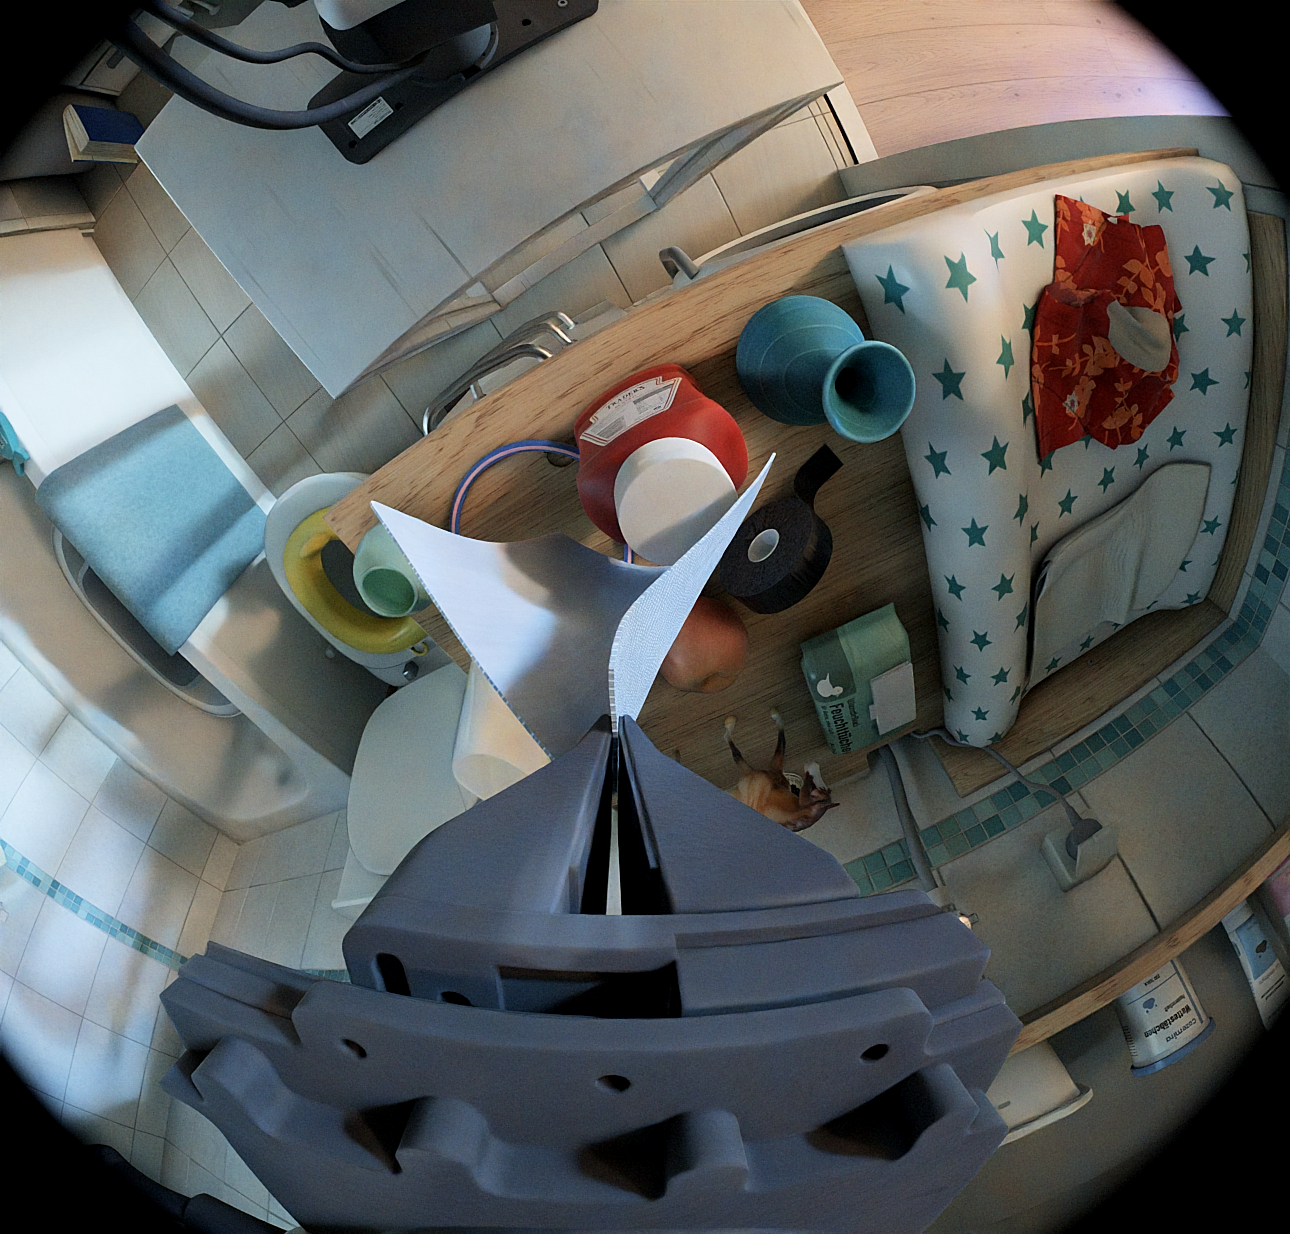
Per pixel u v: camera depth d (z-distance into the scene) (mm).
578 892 53
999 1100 194
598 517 234
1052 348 274
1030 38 541
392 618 1002
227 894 1087
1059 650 488
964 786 515
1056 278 249
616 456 212
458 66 191
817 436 351
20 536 791
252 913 976
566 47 207
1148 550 381
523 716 136
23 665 766
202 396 1015
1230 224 156
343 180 243
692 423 206
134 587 690
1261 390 241
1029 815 457
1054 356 278
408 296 301
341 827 1075
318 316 297
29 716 745
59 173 447
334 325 304
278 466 1169
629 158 261
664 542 204
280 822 1162
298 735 958
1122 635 503
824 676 440
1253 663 353
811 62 215
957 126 762
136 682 1081
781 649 471
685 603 153
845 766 606
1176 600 436
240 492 1029
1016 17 507
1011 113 709
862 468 368
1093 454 338
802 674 495
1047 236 233
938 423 290
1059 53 544
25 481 811
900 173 685
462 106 226
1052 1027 198
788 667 487
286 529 831
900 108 753
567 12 185
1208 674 397
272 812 1140
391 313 306
